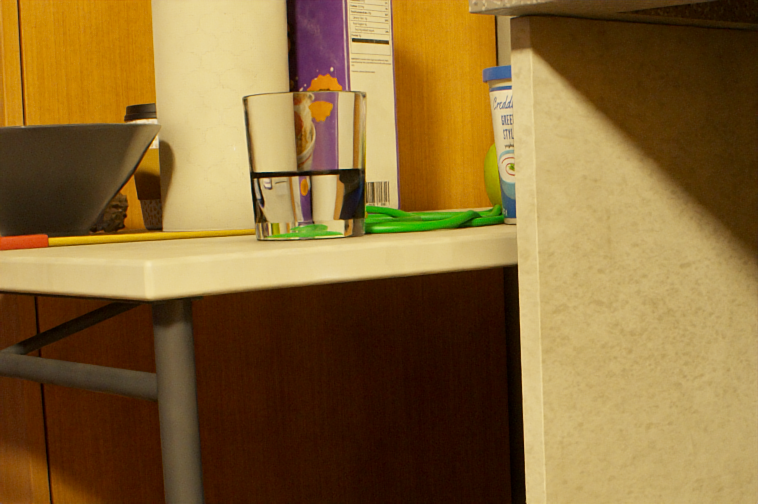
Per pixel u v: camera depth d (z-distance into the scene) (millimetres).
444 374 1720
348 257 879
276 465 1572
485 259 953
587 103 942
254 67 1209
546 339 936
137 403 1453
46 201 1115
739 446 1077
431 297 1697
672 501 1032
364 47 1289
